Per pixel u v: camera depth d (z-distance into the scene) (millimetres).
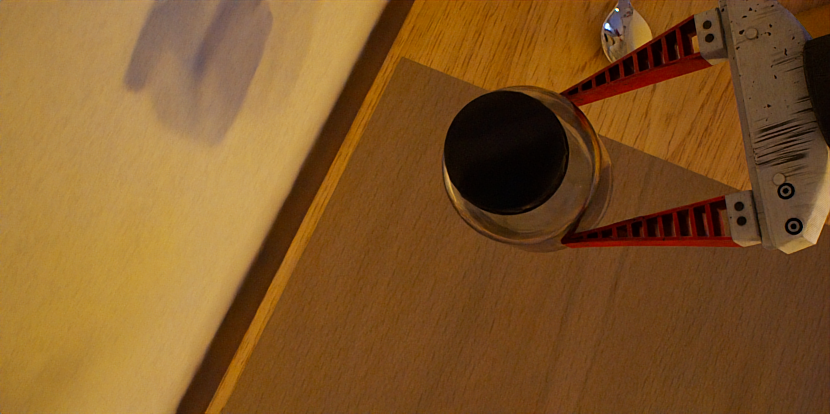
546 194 498
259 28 645
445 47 883
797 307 805
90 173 508
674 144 852
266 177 778
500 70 875
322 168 923
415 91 869
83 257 538
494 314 805
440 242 825
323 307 808
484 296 810
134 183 561
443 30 888
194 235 681
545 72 874
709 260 818
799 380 786
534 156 495
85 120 483
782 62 521
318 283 814
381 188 840
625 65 580
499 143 500
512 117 499
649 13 892
